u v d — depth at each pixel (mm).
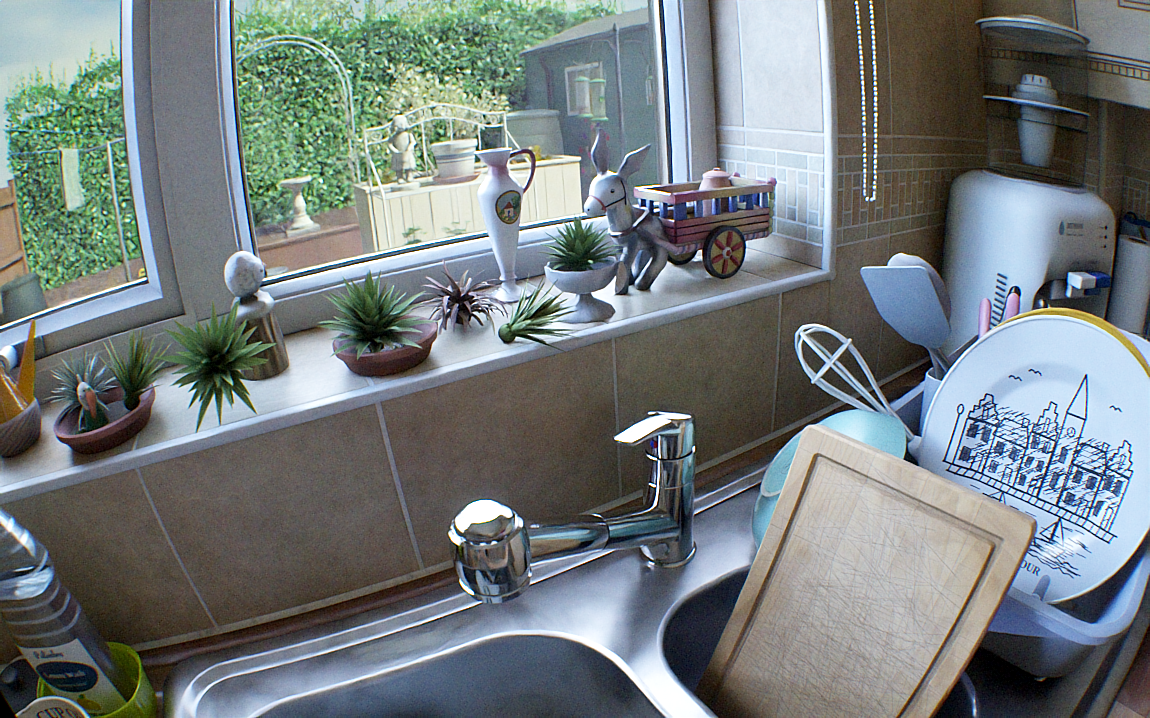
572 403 569
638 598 507
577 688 485
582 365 561
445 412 506
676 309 600
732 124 775
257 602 461
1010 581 299
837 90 624
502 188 604
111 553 375
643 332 585
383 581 523
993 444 446
